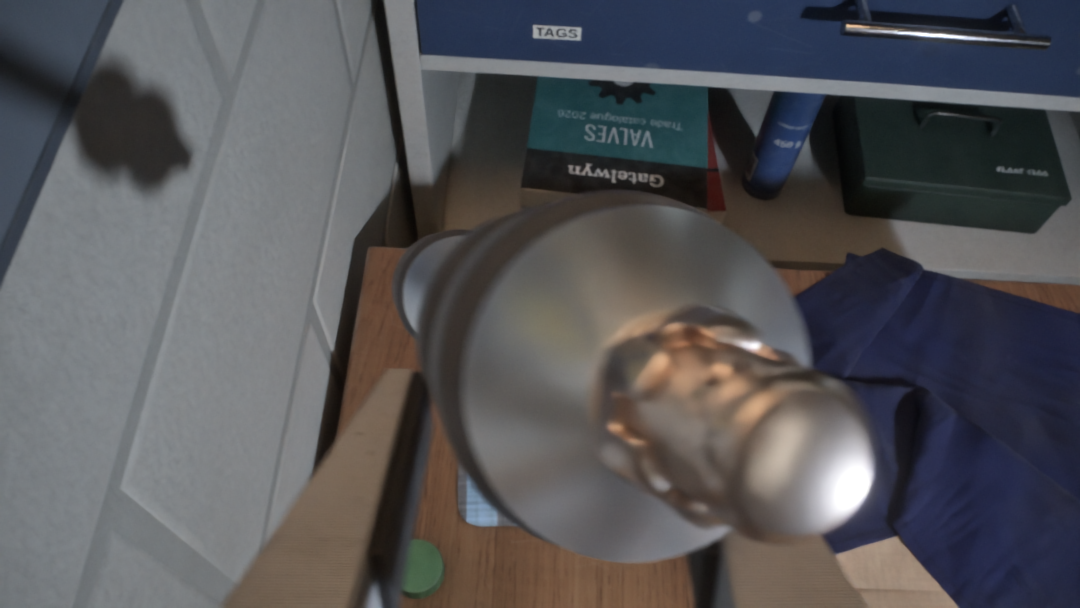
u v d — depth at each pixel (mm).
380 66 782
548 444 63
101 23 247
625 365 54
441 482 592
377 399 111
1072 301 697
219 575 426
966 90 770
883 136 1026
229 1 393
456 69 769
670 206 76
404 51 747
